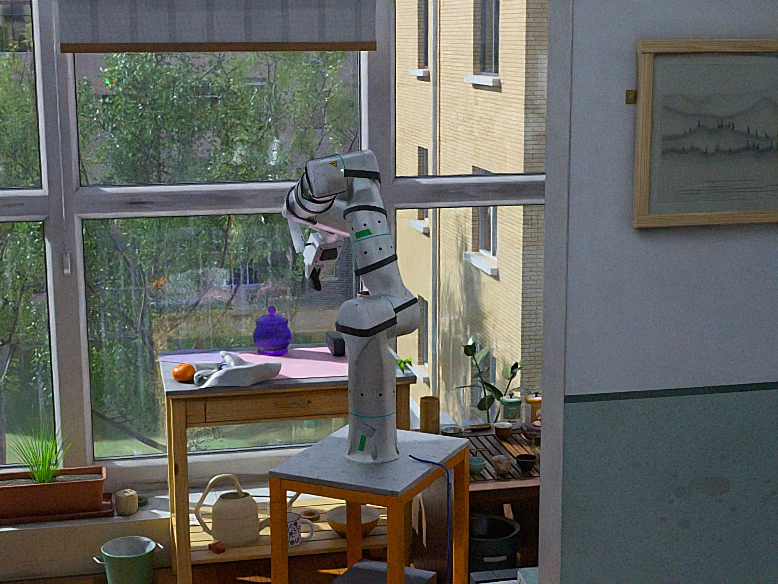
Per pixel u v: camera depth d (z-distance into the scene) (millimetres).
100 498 4426
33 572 4345
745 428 2247
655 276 2159
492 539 4048
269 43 4392
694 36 2096
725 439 2243
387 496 3182
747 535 2287
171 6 4308
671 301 2173
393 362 3370
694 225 2137
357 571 3612
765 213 2158
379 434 3371
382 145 4620
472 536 4225
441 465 3349
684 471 2237
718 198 2146
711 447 2240
